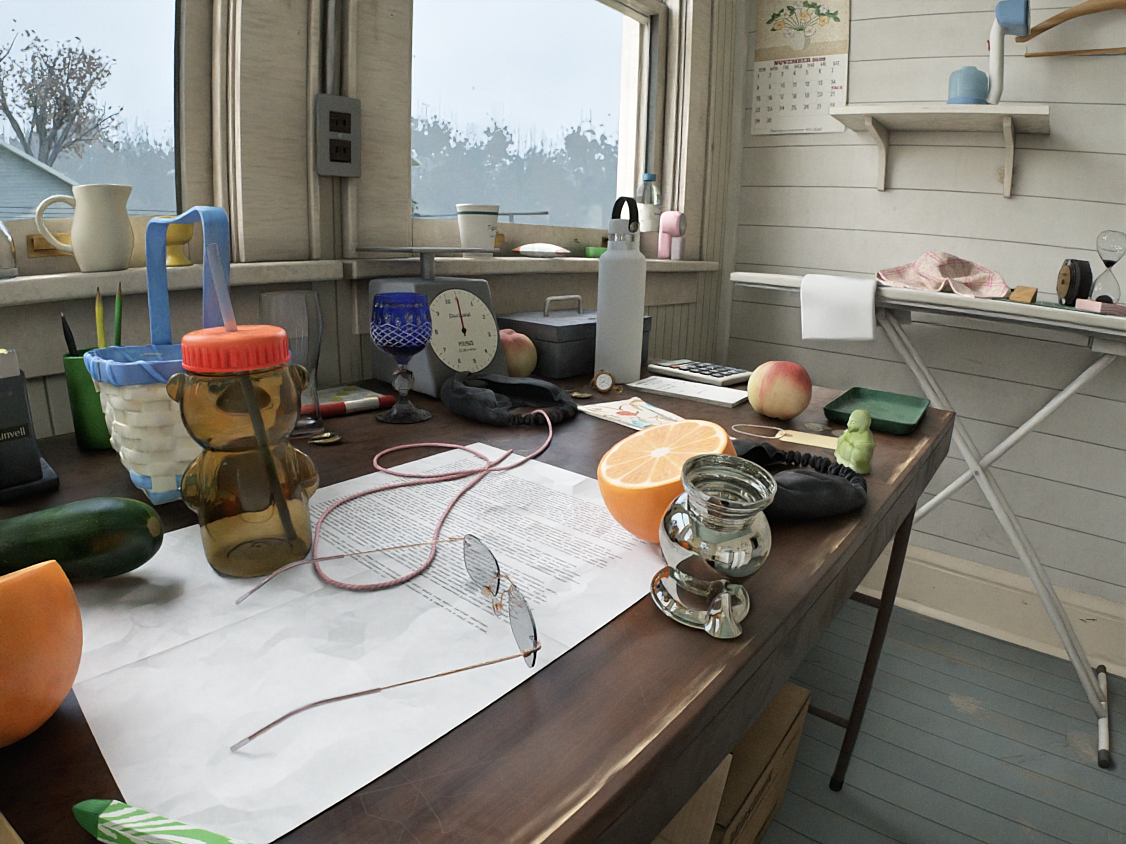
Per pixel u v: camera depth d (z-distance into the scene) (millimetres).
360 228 929
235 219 799
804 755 1152
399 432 691
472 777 238
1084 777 1004
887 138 1483
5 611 196
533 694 289
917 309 1258
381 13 864
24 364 622
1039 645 1432
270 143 793
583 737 262
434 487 537
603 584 390
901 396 886
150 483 439
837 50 1521
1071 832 888
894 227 1541
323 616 342
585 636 335
